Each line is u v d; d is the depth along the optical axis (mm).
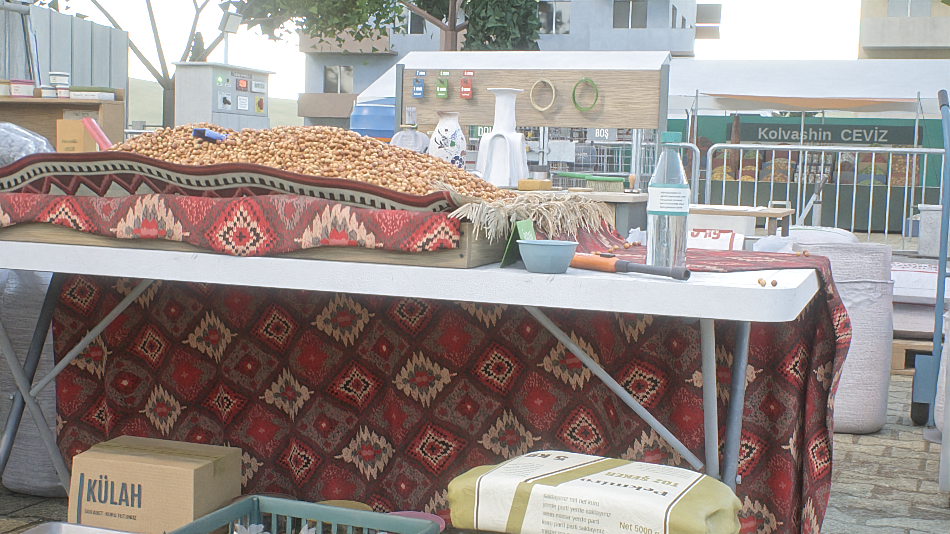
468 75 5196
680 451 2195
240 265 1951
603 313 2545
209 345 2873
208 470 2485
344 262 1894
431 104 5262
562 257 1798
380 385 2734
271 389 2824
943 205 4272
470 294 1824
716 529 1670
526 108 5122
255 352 2818
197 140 2208
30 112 5950
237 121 8768
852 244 4400
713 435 2150
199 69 8487
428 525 2223
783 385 2425
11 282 3155
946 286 5552
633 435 2524
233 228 1951
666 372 2525
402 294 1861
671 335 2510
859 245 4398
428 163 2207
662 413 2536
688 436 2496
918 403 4367
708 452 2173
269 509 2354
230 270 1958
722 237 4287
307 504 2323
